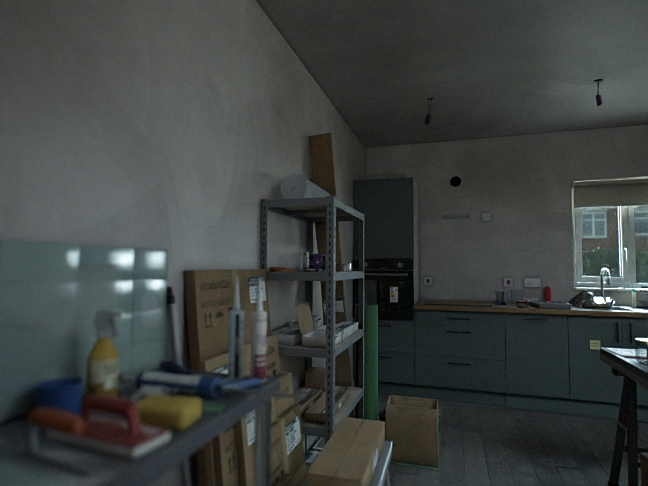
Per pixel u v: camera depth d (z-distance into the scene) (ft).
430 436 8.598
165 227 4.772
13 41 3.136
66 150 3.558
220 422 3.184
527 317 11.984
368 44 8.407
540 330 11.863
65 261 3.504
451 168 14.701
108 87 4.000
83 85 3.729
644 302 12.277
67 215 3.560
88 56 3.784
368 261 13.421
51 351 3.374
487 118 12.526
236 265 6.324
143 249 4.396
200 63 5.472
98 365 3.353
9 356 3.055
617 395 11.208
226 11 6.121
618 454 7.711
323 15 7.447
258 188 7.068
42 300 3.303
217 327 5.376
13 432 2.863
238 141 6.424
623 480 8.084
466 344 12.449
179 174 5.027
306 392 7.913
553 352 11.732
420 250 14.873
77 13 3.677
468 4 7.108
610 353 7.538
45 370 3.327
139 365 4.314
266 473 4.103
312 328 7.497
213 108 5.760
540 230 13.719
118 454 2.527
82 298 3.659
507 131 13.706
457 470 8.441
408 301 12.962
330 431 6.532
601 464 8.739
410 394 13.015
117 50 4.113
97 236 3.858
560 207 13.576
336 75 9.779
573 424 10.970
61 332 3.460
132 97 4.300
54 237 3.442
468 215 14.409
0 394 2.992
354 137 14.064
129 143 4.253
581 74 9.645
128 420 2.669
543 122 12.837
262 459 4.096
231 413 3.342
